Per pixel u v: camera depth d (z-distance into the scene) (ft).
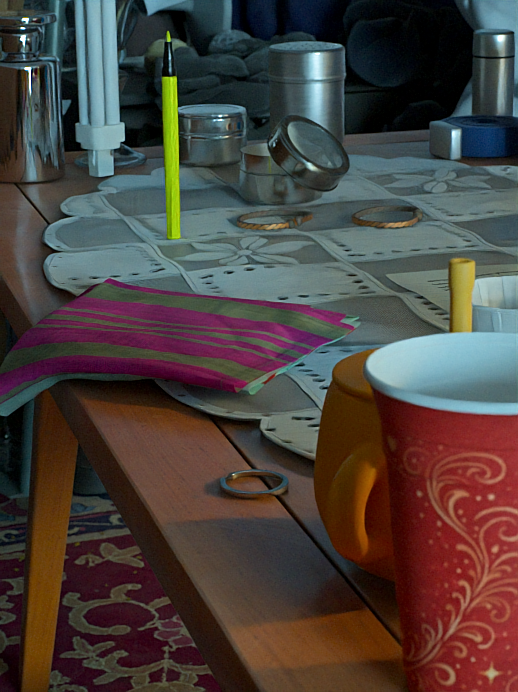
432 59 8.101
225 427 2.704
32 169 4.661
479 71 5.174
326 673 1.895
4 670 5.530
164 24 9.399
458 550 1.718
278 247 3.841
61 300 3.466
